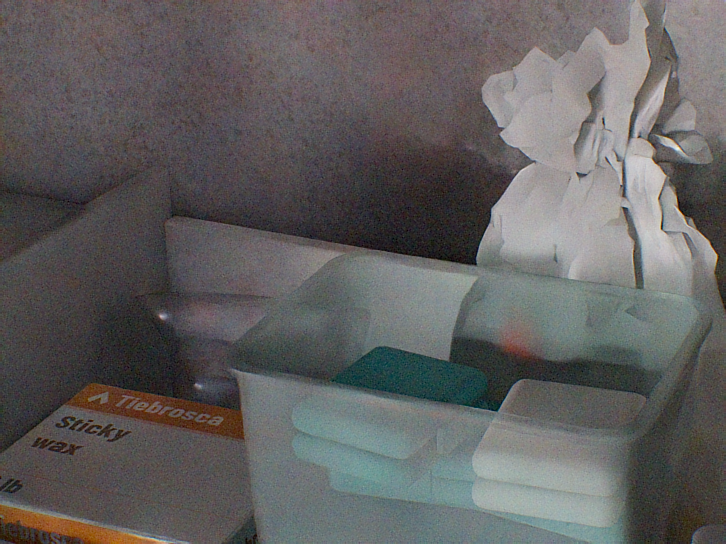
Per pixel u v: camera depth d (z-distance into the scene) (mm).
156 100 1123
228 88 1095
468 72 1015
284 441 841
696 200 982
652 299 774
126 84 1129
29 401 871
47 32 1142
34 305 861
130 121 1138
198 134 1118
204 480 809
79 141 1164
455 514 803
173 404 879
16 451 840
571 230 777
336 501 763
